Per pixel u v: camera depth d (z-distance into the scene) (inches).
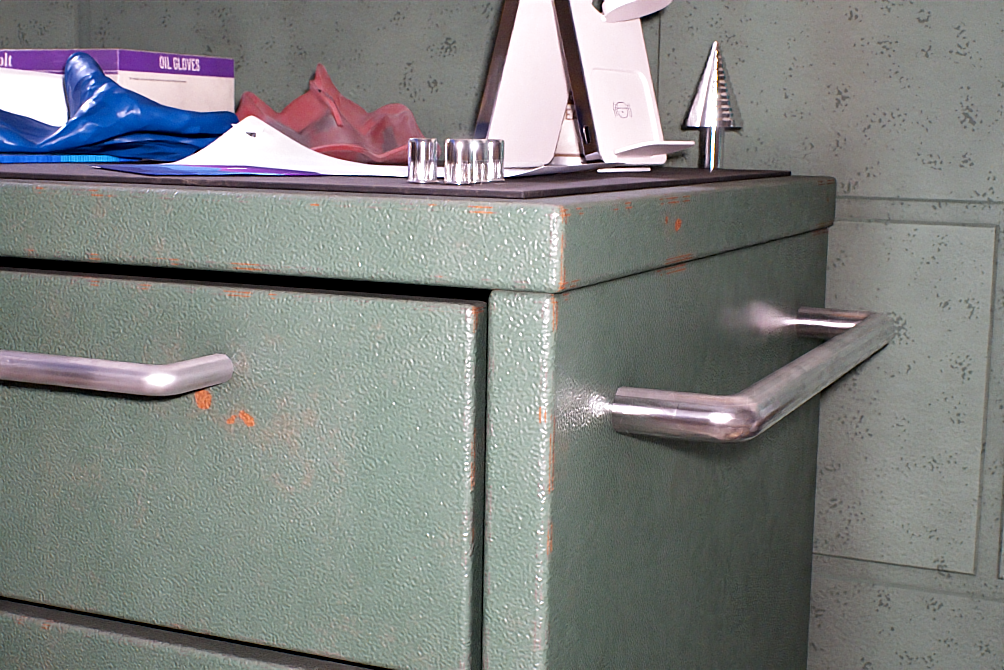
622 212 21.08
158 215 21.56
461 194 20.46
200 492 21.81
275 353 20.98
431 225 19.76
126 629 23.04
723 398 21.21
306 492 21.04
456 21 39.09
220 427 21.52
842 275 35.70
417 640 20.58
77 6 44.18
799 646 35.22
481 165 22.18
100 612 22.87
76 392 22.54
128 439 22.24
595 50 29.60
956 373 34.88
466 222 19.54
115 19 43.58
